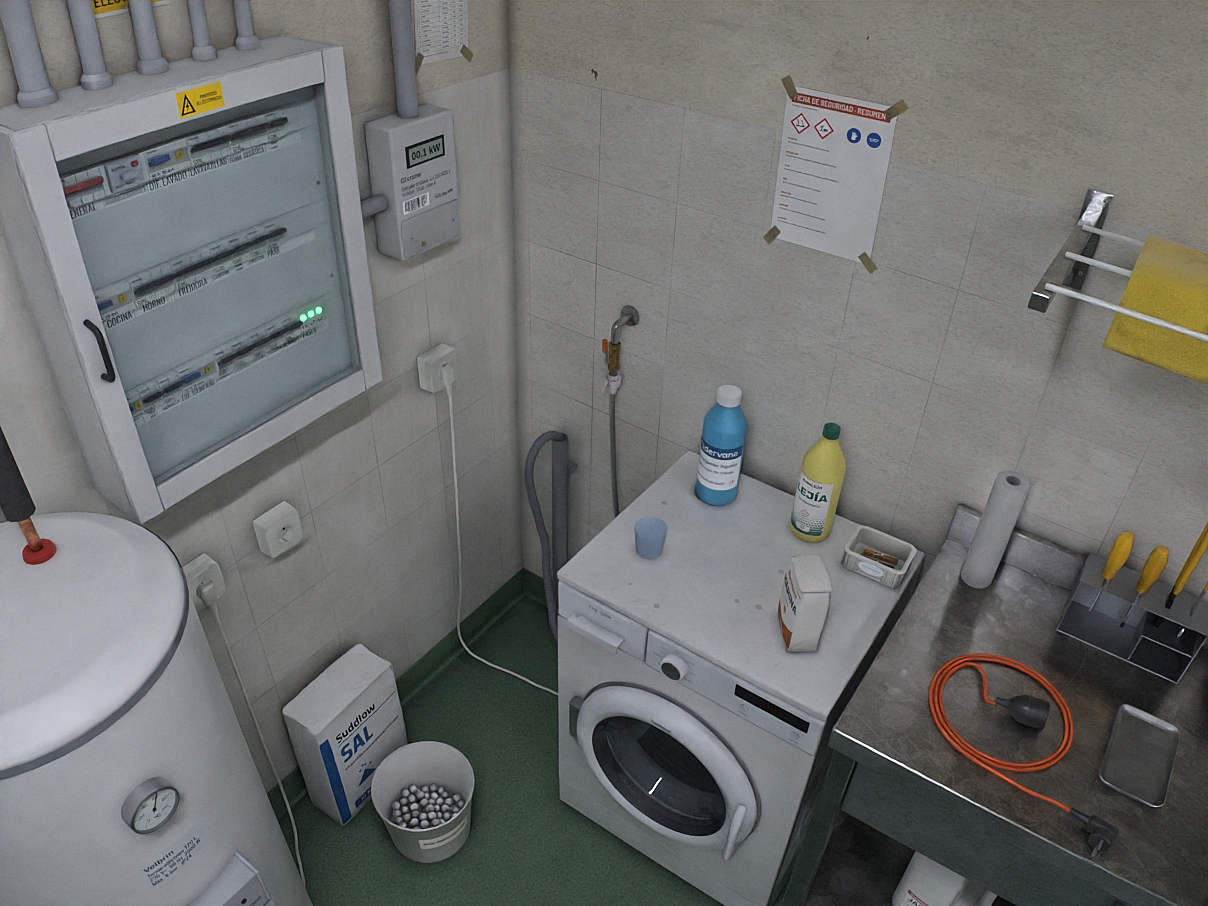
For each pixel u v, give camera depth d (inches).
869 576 70.76
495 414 94.23
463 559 99.48
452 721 97.68
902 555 72.21
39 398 51.86
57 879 44.05
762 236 69.95
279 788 86.06
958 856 56.80
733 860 76.53
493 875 83.70
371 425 78.68
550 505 102.37
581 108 73.75
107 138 44.10
